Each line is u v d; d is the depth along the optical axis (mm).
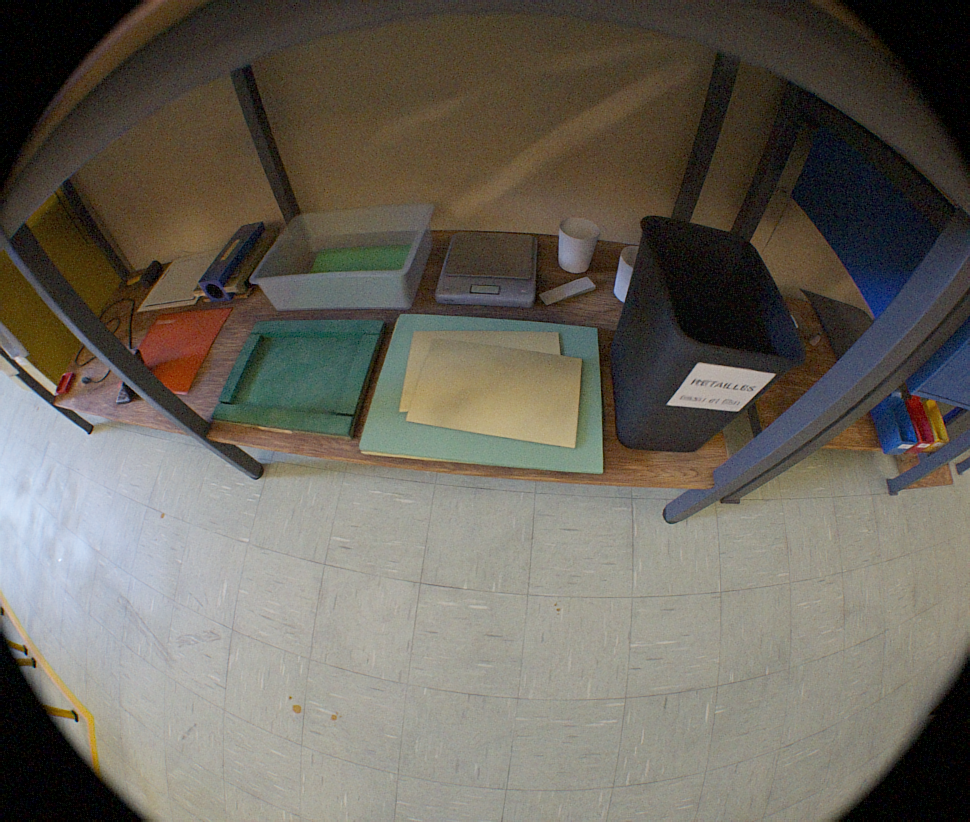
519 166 789
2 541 599
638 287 508
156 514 782
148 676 539
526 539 778
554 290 801
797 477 811
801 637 598
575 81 578
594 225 779
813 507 764
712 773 461
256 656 626
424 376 656
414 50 533
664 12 84
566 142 716
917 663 429
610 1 86
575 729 566
